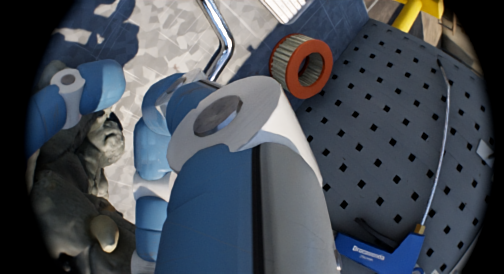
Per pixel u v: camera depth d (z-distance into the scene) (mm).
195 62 235
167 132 63
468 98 209
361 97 318
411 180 238
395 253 201
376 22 333
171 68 222
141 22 169
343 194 293
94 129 177
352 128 314
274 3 230
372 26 339
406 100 270
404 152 255
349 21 323
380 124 288
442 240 180
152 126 67
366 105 310
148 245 64
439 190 207
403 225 226
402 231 224
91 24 134
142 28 174
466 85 201
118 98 72
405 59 283
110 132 191
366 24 346
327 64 297
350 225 272
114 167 244
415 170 238
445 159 211
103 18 139
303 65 331
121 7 145
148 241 65
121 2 141
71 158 117
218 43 236
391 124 277
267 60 289
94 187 157
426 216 198
